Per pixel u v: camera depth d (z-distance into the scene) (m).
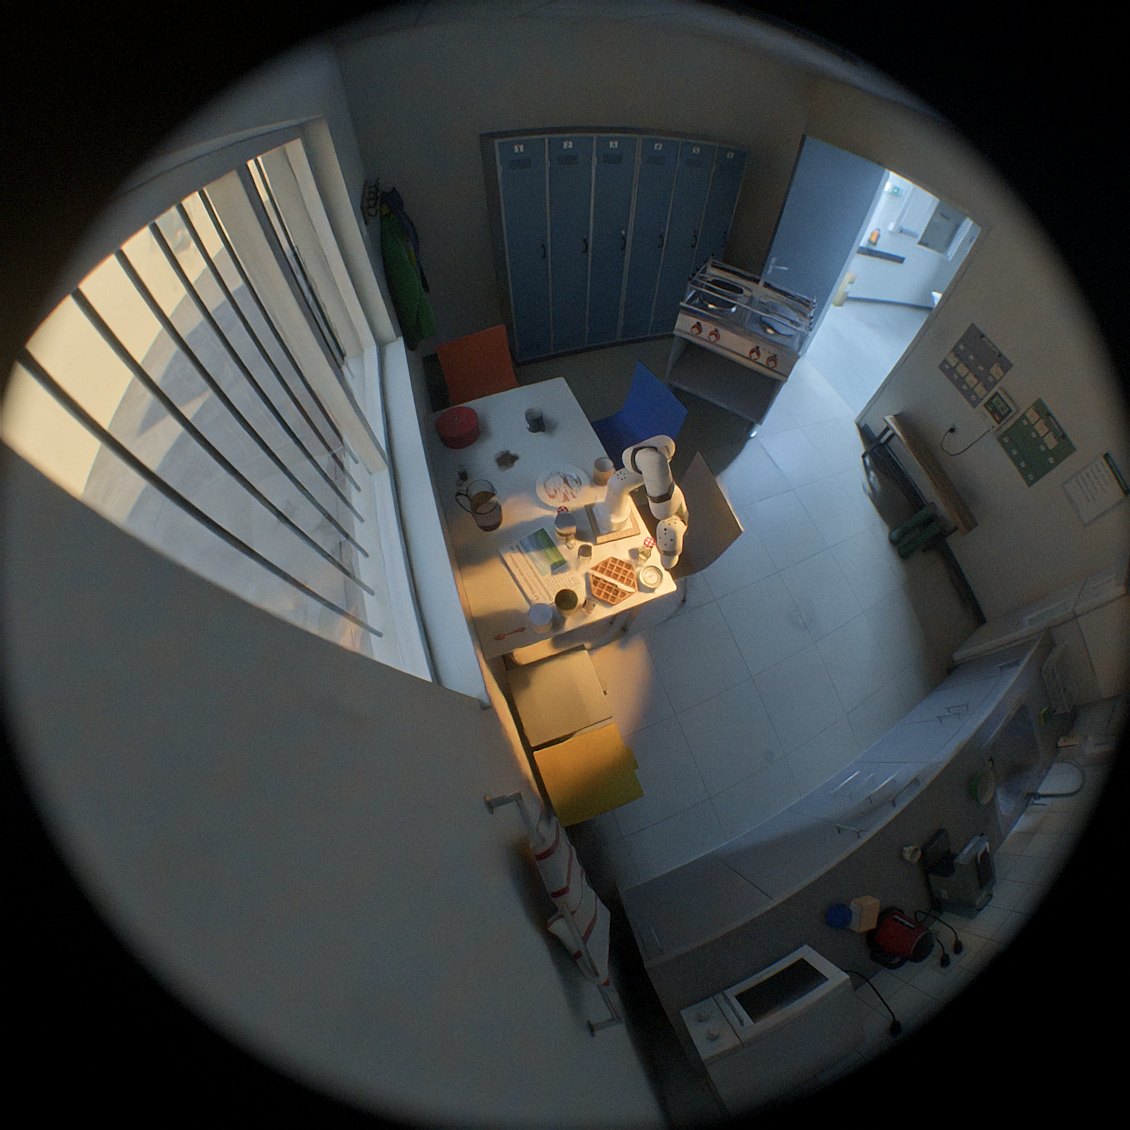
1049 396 1.113
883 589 2.220
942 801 0.905
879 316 3.856
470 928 0.314
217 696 0.160
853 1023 0.432
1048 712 0.940
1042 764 0.866
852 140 1.389
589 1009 0.497
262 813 0.154
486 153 1.561
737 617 2.162
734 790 1.771
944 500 2.021
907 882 0.796
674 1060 0.670
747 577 2.263
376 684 0.396
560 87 1.329
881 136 1.173
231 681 0.177
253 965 0.085
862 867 0.853
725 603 2.198
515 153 1.461
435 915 0.269
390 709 0.407
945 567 2.286
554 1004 0.374
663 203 1.965
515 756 1.170
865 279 3.594
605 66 1.220
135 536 0.126
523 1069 0.193
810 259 2.141
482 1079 0.143
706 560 1.750
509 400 1.847
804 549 2.341
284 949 0.108
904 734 1.539
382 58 0.866
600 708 1.464
